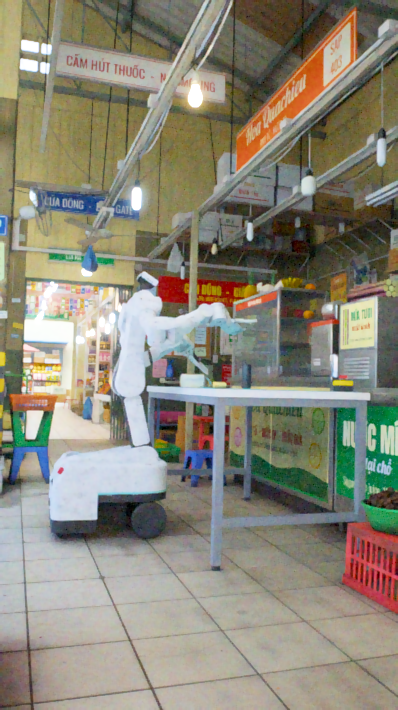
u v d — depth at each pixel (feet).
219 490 8.206
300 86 12.980
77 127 26.868
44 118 12.772
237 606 6.834
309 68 12.593
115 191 17.573
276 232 28.793
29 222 26.033
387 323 9.800
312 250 29.788
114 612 6.544
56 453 21.137
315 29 23.707
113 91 27.461
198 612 6.618
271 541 9.807
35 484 14.614
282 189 20.370
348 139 26.863
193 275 19.517
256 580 7.790
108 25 27.517
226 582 7.672
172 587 7.425
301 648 5.750
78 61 13.809
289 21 23.832
